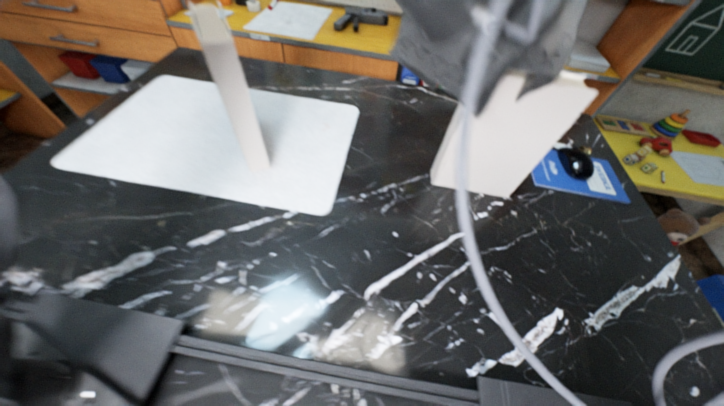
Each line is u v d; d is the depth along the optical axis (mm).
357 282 405
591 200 557
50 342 297
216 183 492
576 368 358
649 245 498
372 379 317
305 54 974
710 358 381
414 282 413
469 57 202
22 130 1552
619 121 1306
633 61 949
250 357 320
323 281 402
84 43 1025
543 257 461
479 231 483
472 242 132
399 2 178
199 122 592
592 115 1105
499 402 306
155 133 558
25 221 416
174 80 683
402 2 176
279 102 664
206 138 562
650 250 491
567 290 427
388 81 782
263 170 521
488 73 203
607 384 349
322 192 501
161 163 509
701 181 1096
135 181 479
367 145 600
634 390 348
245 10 1062
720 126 1341
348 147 590
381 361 344
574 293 425
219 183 492
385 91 747
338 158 560
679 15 812
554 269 449
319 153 565
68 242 402
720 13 990
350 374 316
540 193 556
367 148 594
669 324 407
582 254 472
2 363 199
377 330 366
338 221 469
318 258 423
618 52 1022
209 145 550
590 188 572
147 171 494
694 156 1204
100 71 1301
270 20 1017
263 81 723
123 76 1327
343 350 348
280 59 1004
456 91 217
